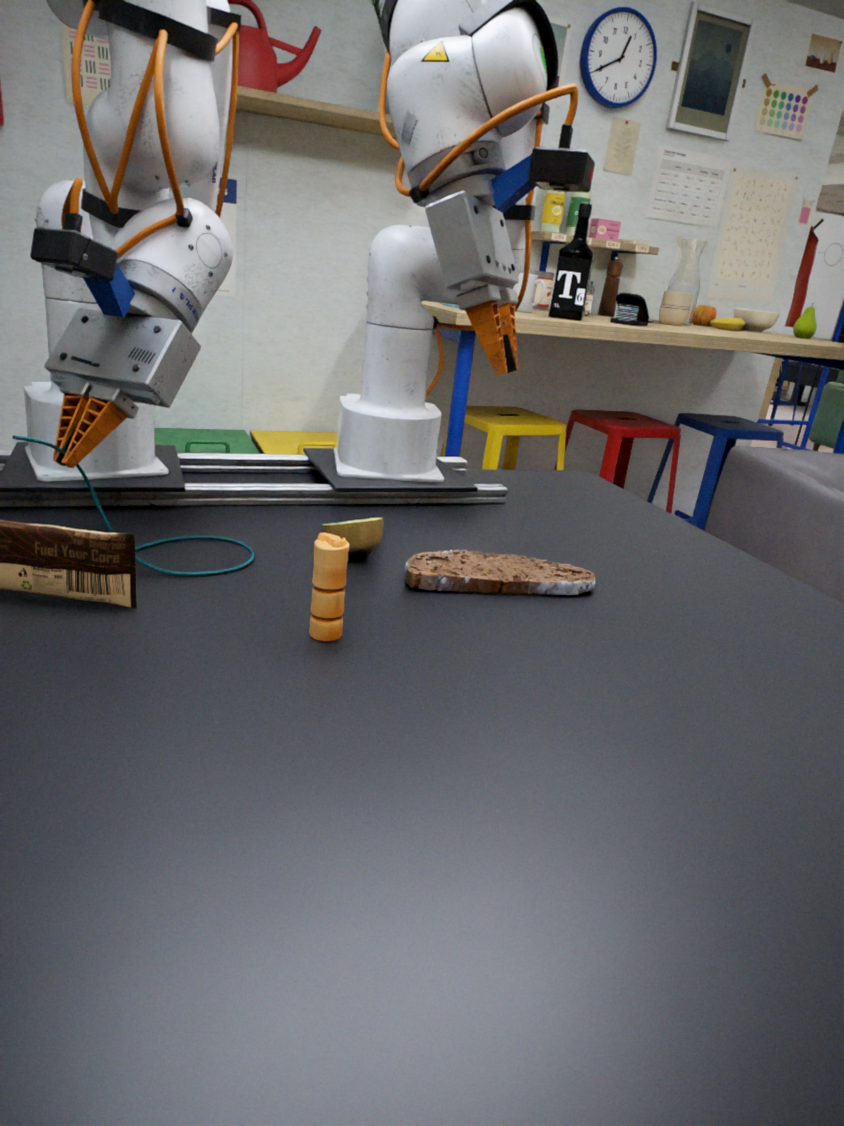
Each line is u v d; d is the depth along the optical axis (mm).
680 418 2470
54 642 513
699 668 579
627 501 1012
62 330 737
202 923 314
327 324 2213
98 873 333
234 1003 283
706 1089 271
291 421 2286
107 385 599
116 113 595
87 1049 261
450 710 486
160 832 360
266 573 660
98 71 1796
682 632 637
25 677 470
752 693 550
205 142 606
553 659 567
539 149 558
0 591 574
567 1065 274
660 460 2843
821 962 330
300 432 2268
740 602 715
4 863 333
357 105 2021
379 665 531
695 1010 301
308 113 1863
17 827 353
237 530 751
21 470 773
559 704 507
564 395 2588
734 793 436
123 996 281
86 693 461
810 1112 267
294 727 451
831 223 4871
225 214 2006
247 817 375
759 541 1842
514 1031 284
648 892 357
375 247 833
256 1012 280
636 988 307
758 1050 288
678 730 493
